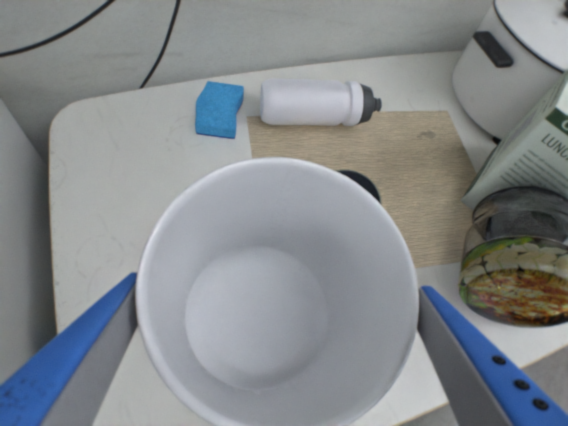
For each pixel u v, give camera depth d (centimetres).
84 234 51.6
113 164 57.3
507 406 7.5
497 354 9.1
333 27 67.5
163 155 59.0
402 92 71.9
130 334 11.1
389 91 71.6
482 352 9.2
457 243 57.4
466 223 59.3
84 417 8.0
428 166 63.8
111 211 53.7
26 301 50.0
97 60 58.3
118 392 43.0
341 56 74.7
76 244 50.8
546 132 43.8
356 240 15.4
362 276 15.9
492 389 8.0
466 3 70.5
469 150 67.1
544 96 52.8
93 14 43.9
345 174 47.7
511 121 63.2
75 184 55.0
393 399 46.2
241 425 10.2
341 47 72.5
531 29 53.9
